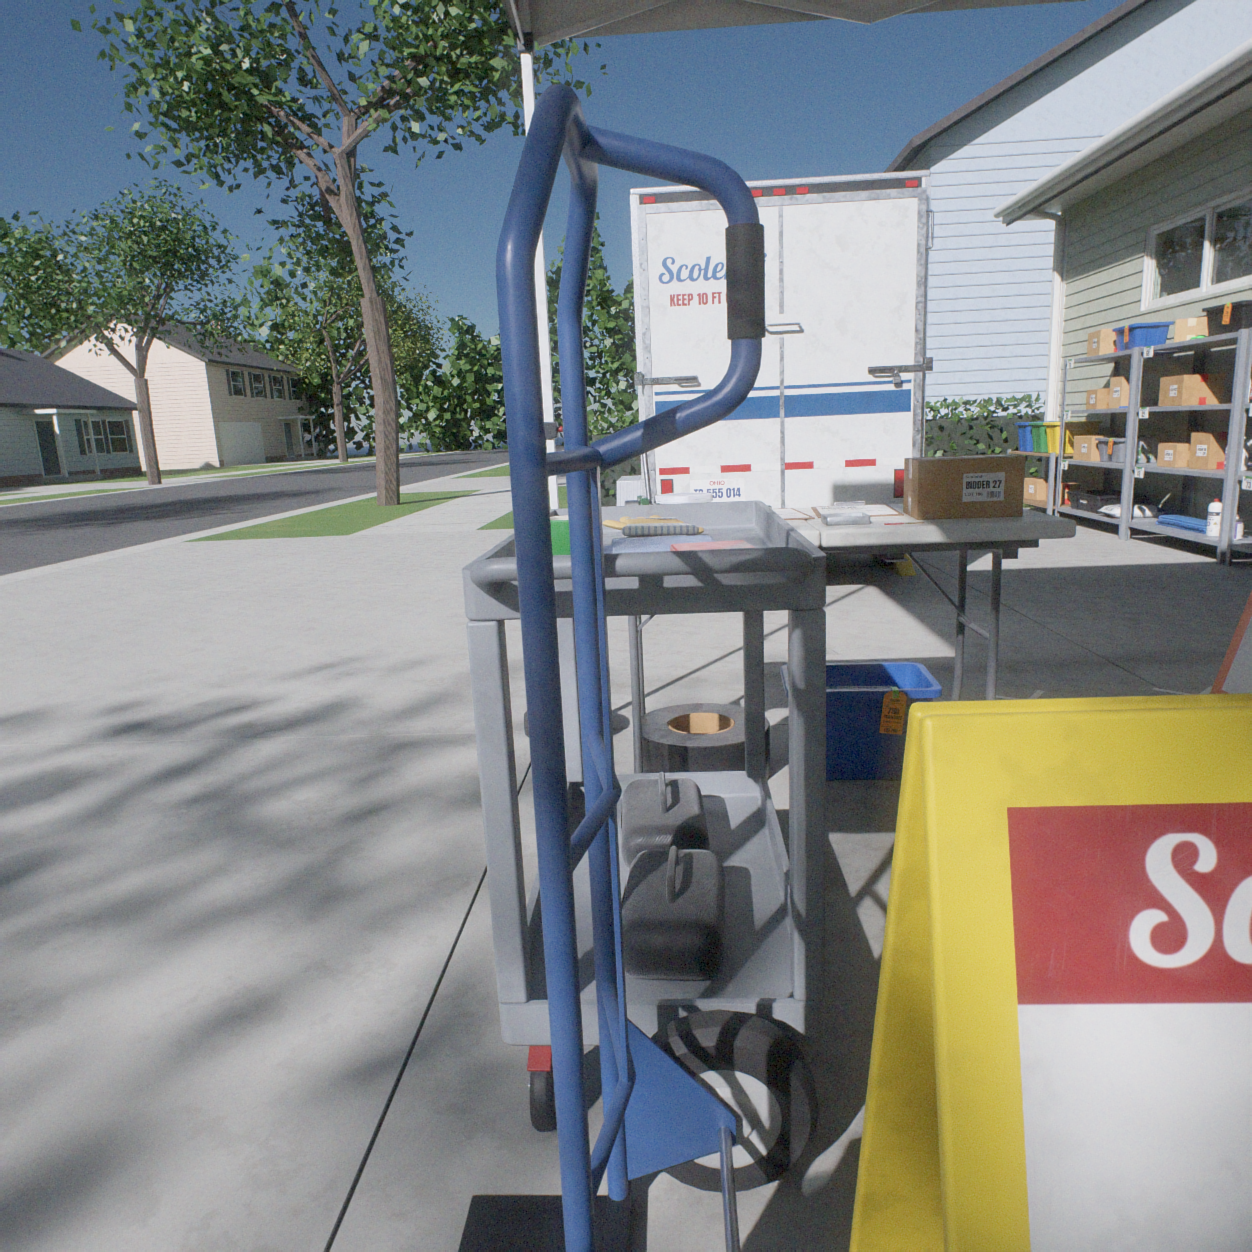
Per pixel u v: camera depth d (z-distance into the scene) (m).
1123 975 0.570
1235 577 5.224
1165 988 0.568
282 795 2.646
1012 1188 0.568
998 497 2.280
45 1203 1.242
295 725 3.298
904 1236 0.909
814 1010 1.242
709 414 0.782
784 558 1.020
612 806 0.841
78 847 2.361
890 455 4.934
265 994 1.691
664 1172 1.246
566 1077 0.737
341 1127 1.355
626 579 1.124
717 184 0.742
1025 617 4.467
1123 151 6.777
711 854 1.595
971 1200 0.569
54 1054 1.550
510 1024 1.272
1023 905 0.576
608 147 0.740
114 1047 1.561
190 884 2.132
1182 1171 0.561
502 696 1.169
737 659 3.929
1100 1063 0.568
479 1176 1.253
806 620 1.126
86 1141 1.351
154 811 2.573
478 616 1.144
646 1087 1.140
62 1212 1.226
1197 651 3.716
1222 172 6.273
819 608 1.130
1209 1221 0.559
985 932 0.578
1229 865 0.570
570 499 0.977
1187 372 6.787
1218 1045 0.564
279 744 3.097
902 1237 0.910
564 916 0.707
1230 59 5.270
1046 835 0.578
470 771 2.766
